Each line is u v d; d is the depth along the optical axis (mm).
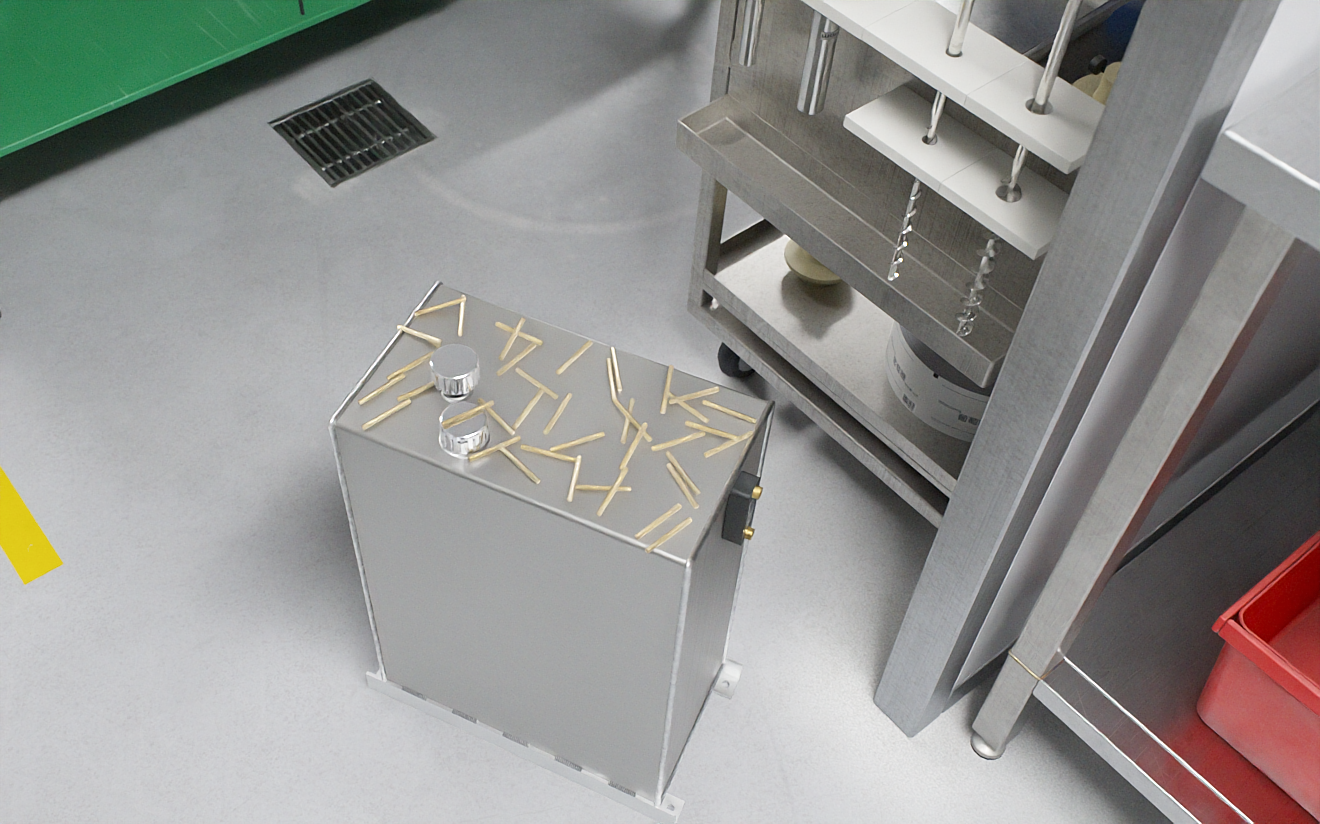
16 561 1657
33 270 1974
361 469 1197
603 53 2312
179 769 1488
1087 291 978
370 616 1409
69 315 1918
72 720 1525
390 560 1302
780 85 1376
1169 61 834
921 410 1535
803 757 1498
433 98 2233
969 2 1075
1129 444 1083
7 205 2061
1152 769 1279
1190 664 1349
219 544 1674
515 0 2407
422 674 1465
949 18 1146
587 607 1193
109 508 1708
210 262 1987
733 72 1428
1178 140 856
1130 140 886
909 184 1292
